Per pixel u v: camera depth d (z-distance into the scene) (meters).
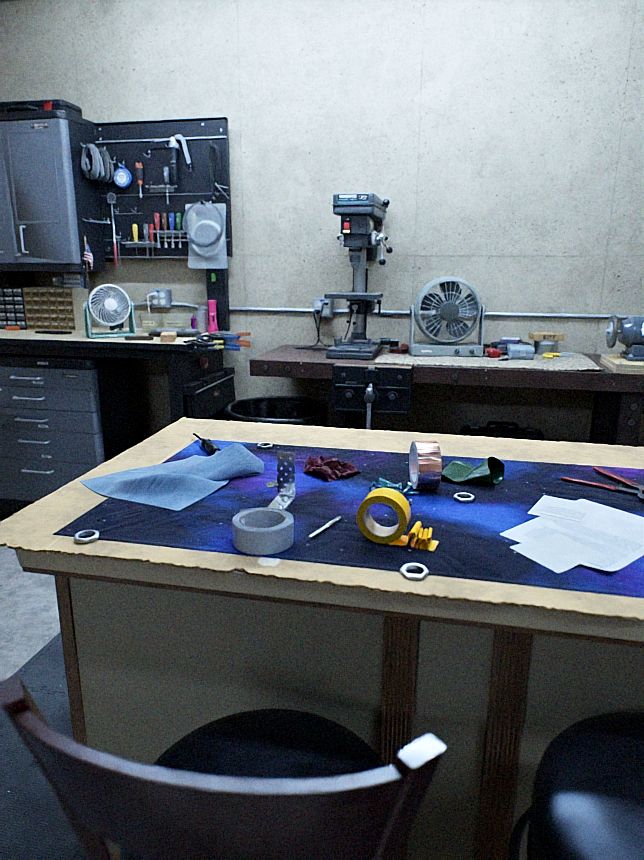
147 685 1.288
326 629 1.161
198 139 3.240
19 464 3.351
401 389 2.702
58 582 1.266
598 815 0.770
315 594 1.005
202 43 3.194
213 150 3.215
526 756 1.136
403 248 3.230
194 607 1.214
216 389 3.314
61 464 3.292
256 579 1.022
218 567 1.033
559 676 1.083
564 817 0.775
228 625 1.207
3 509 3.455
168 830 0.633
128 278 3.604
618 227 2.990
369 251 3.117
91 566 1.089
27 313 3.511
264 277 3.428
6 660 2.277
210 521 1.213
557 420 3.277
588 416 3.238
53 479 3.327
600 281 3.066
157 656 1.264
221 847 0.631
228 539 1.134
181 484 1.348
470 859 1.220
